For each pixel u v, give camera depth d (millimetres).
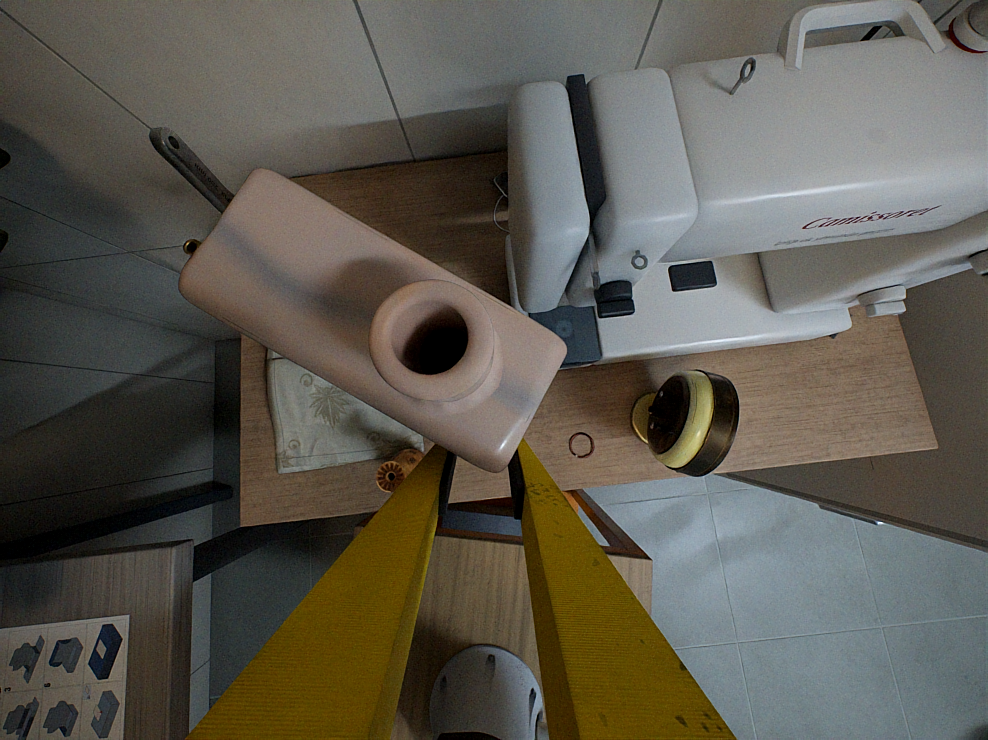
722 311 389
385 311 64
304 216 85
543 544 64
